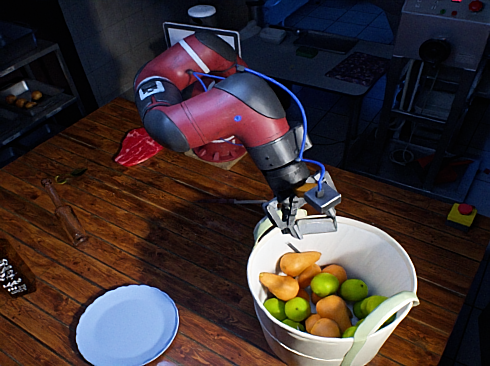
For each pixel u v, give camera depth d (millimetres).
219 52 1056
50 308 1303
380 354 1148
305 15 4418
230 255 1409
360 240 1154
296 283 1166
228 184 1652
